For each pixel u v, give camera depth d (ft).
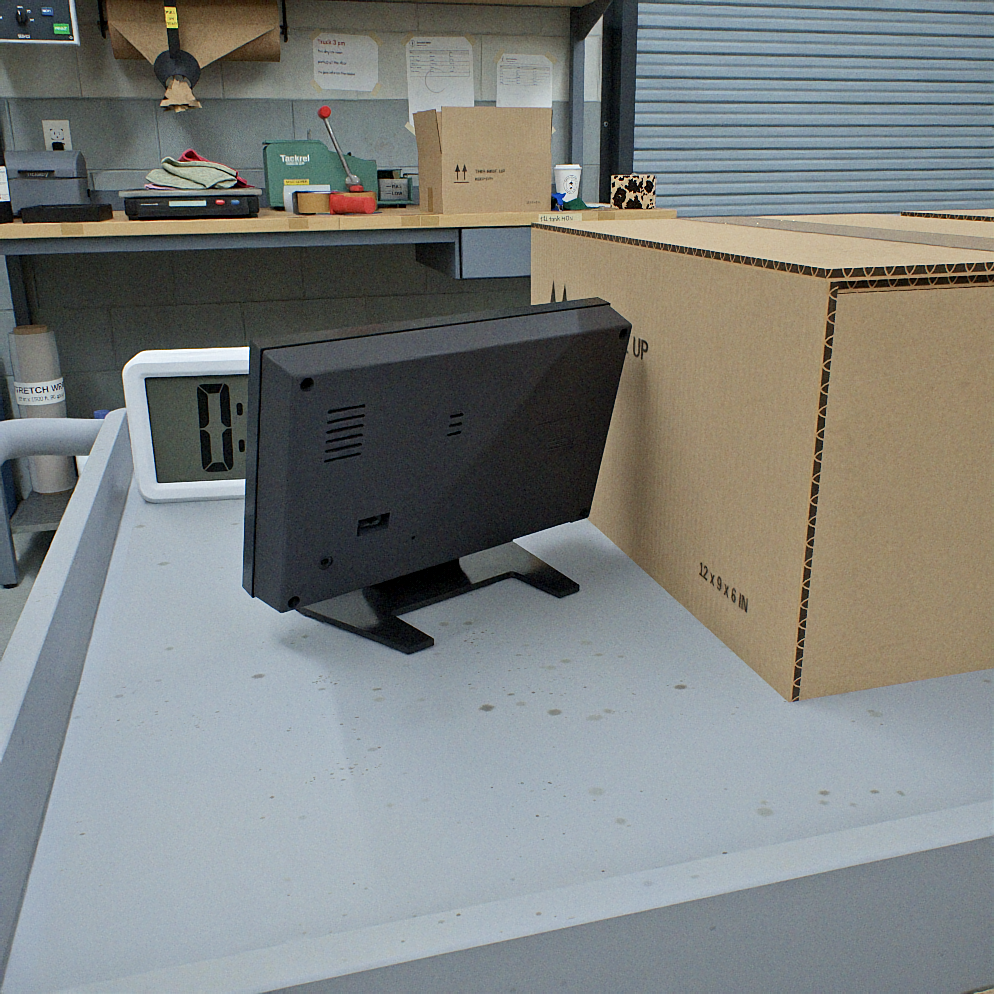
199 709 1.156
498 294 11.228
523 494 1.458
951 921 0.821
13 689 1.040
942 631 1.190
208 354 1.815
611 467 1.631
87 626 1.366
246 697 1.181
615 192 8.951
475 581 1.473
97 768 1.043
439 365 1.232
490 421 1.339
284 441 1.148
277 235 8.034
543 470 1.462
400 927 0.708
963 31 11.608
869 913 0.791
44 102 9.480
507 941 0.701
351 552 1.287
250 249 10.373
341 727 1.115
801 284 1.053
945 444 1.109
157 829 0.946
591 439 1.501
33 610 1.227
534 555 1.570
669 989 0.757
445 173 8.343
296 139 10.176
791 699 1.157
